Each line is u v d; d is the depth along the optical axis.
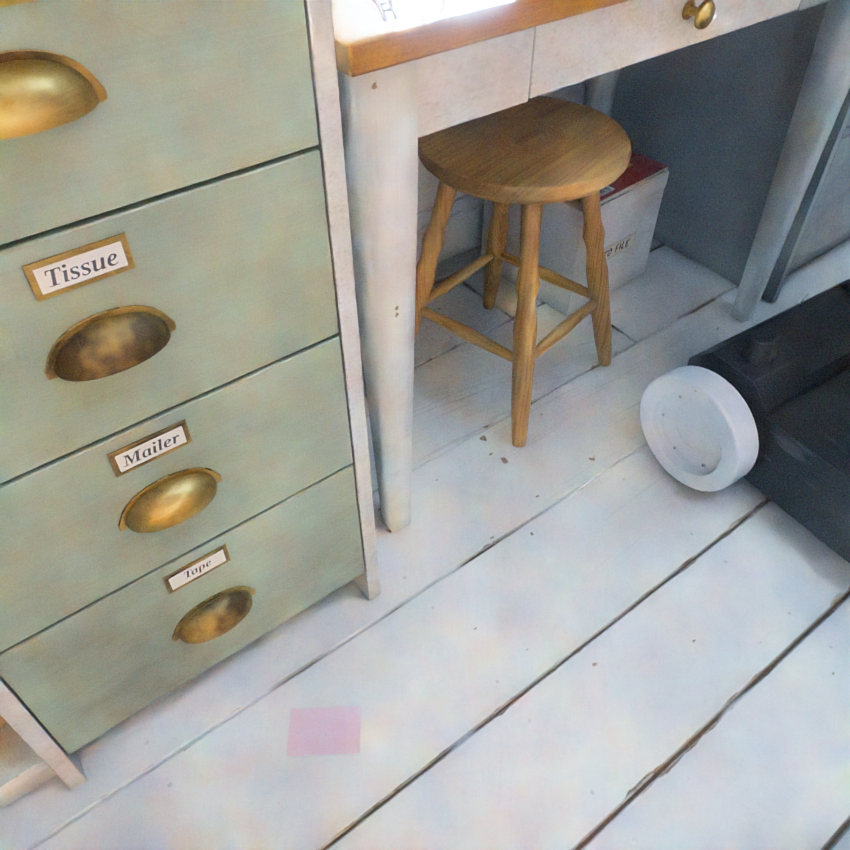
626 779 0.912
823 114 1.229
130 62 0.481
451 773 0.917
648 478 1.251
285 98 0.560
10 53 0.437
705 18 0.877
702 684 0.997
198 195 0.562
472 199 1.663
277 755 0.932
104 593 0.742
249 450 0.752
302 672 1.009
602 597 1.090
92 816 0.883
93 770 0.920
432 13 0.651
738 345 1.160
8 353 0.541
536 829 0.873
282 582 0.921
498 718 0.965
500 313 1.570
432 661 1.020
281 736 0.949
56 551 0.674
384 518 1.174
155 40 0.482
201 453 0.714
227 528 0.800
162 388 0.643
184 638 0.844
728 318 1.558
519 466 1.270
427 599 1.088
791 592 1.096
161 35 0.483
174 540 0.760
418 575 1.117
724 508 1.206
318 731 0.952
